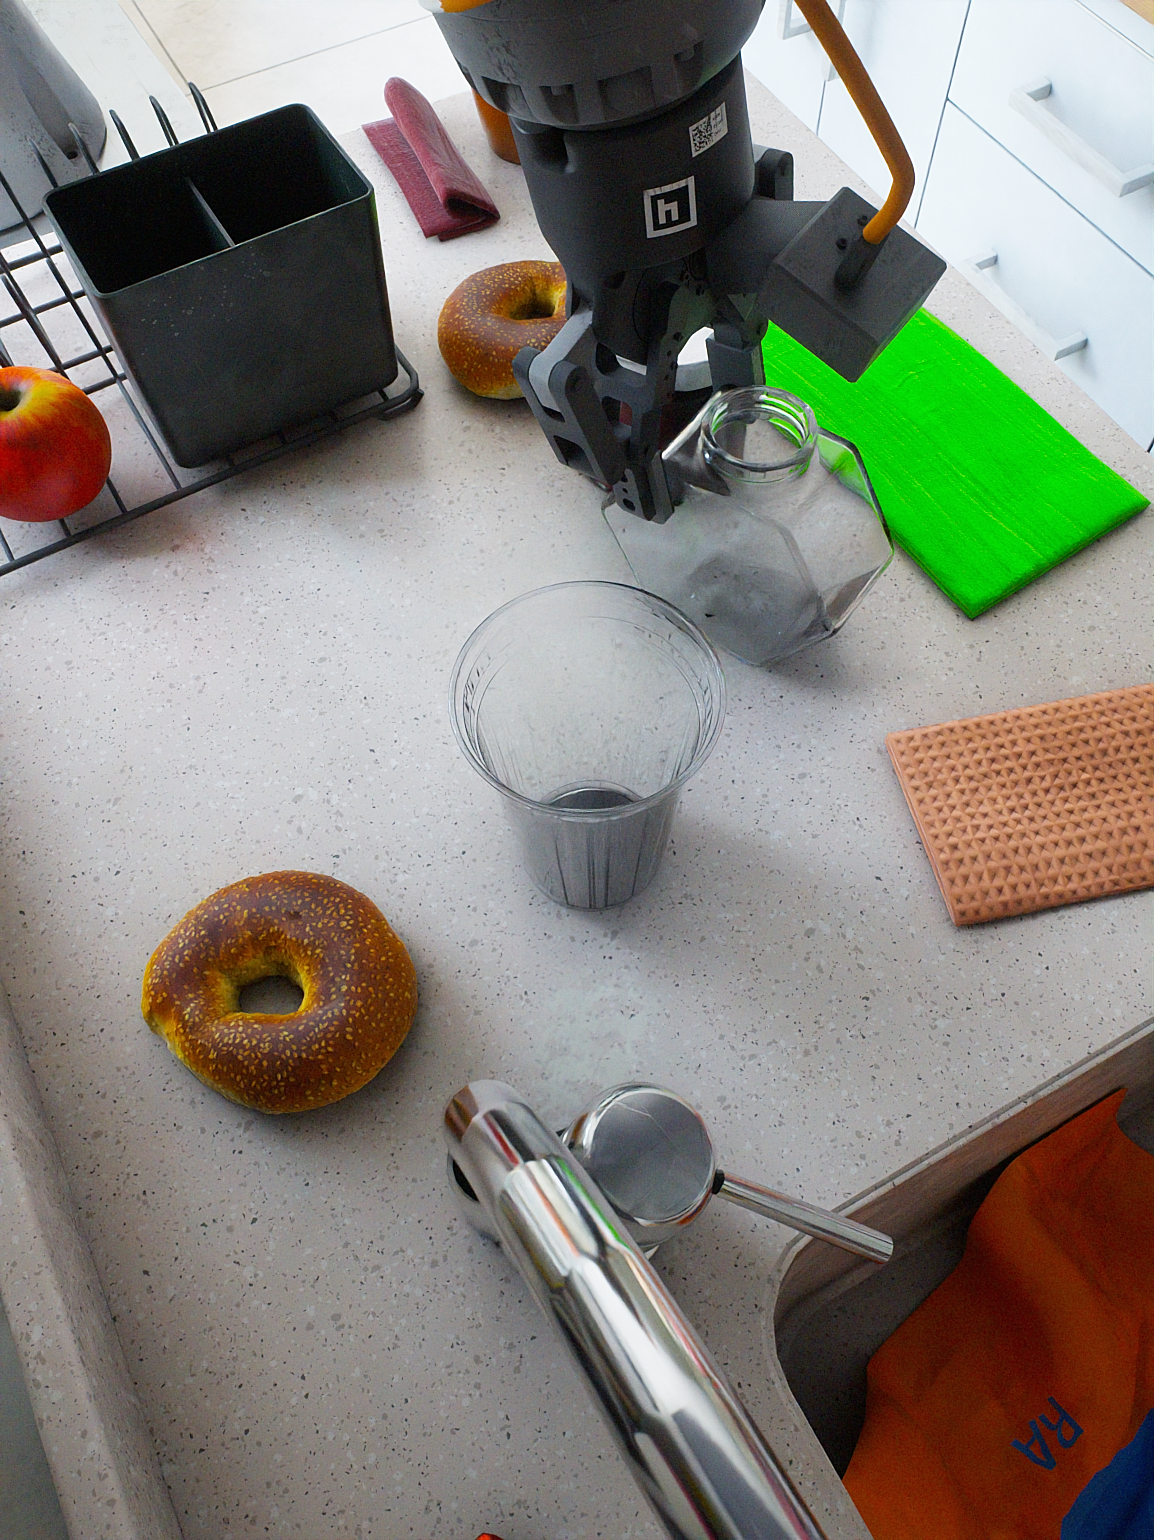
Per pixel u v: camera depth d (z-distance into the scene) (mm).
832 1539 406
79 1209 463
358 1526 411
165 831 539
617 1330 220
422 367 674
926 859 524
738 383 519
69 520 626
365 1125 475
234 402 604
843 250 385
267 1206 462
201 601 600
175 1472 420
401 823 538
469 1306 443
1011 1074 479
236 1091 462
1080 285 1258
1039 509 607
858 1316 594
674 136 372
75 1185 467
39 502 581
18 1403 456
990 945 505
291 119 591
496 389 647
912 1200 518
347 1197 462
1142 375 1236
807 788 542
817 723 558
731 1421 207
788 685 568
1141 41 1073
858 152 1482
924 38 1304
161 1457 422
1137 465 628
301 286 571
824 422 637
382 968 476
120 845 536
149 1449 416
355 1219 459
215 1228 458
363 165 760
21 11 963
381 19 2401
